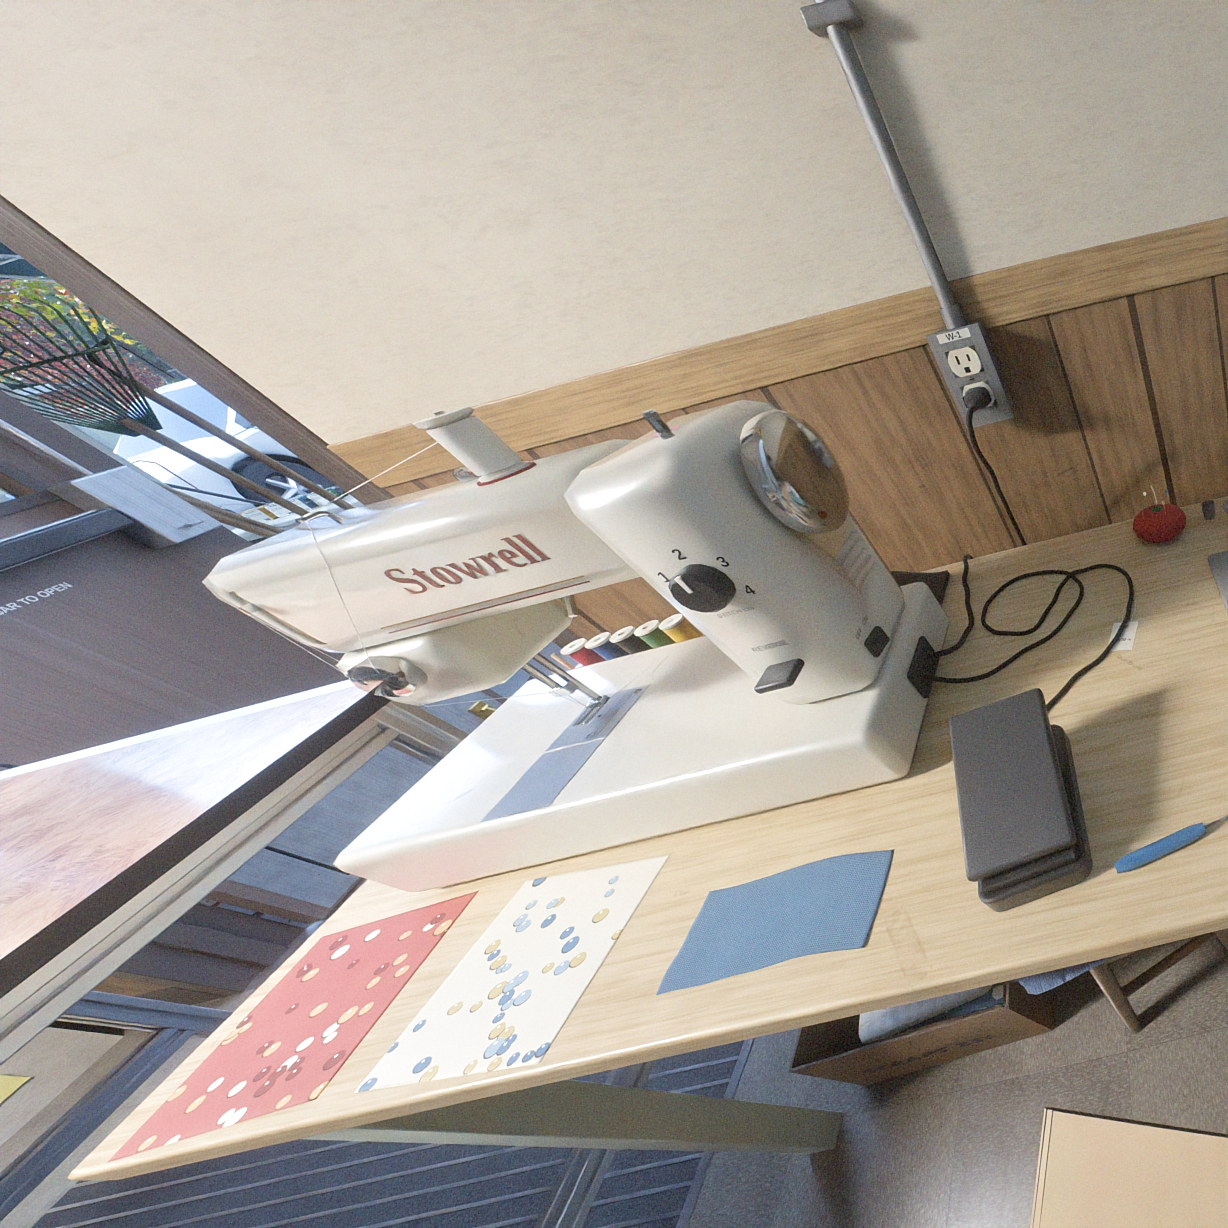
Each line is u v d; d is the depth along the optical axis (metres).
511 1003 0.360
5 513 1.083
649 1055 0.332
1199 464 0.755
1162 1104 0.811
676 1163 0.842
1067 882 0.356
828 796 0.458
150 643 1.216
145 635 1.213
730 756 0.412
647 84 0.426
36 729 1.048
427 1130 0.432
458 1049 0.341
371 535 0.308
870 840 0.417
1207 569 0.619
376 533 0.308
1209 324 0.635
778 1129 0.745
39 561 1.108
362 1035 0.358
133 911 0.437
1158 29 0.462
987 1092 0.857
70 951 0.407
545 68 0.409
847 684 0.424
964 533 0.760
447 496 0.321
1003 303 0.579
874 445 0.656
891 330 0.576
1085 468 0.729
